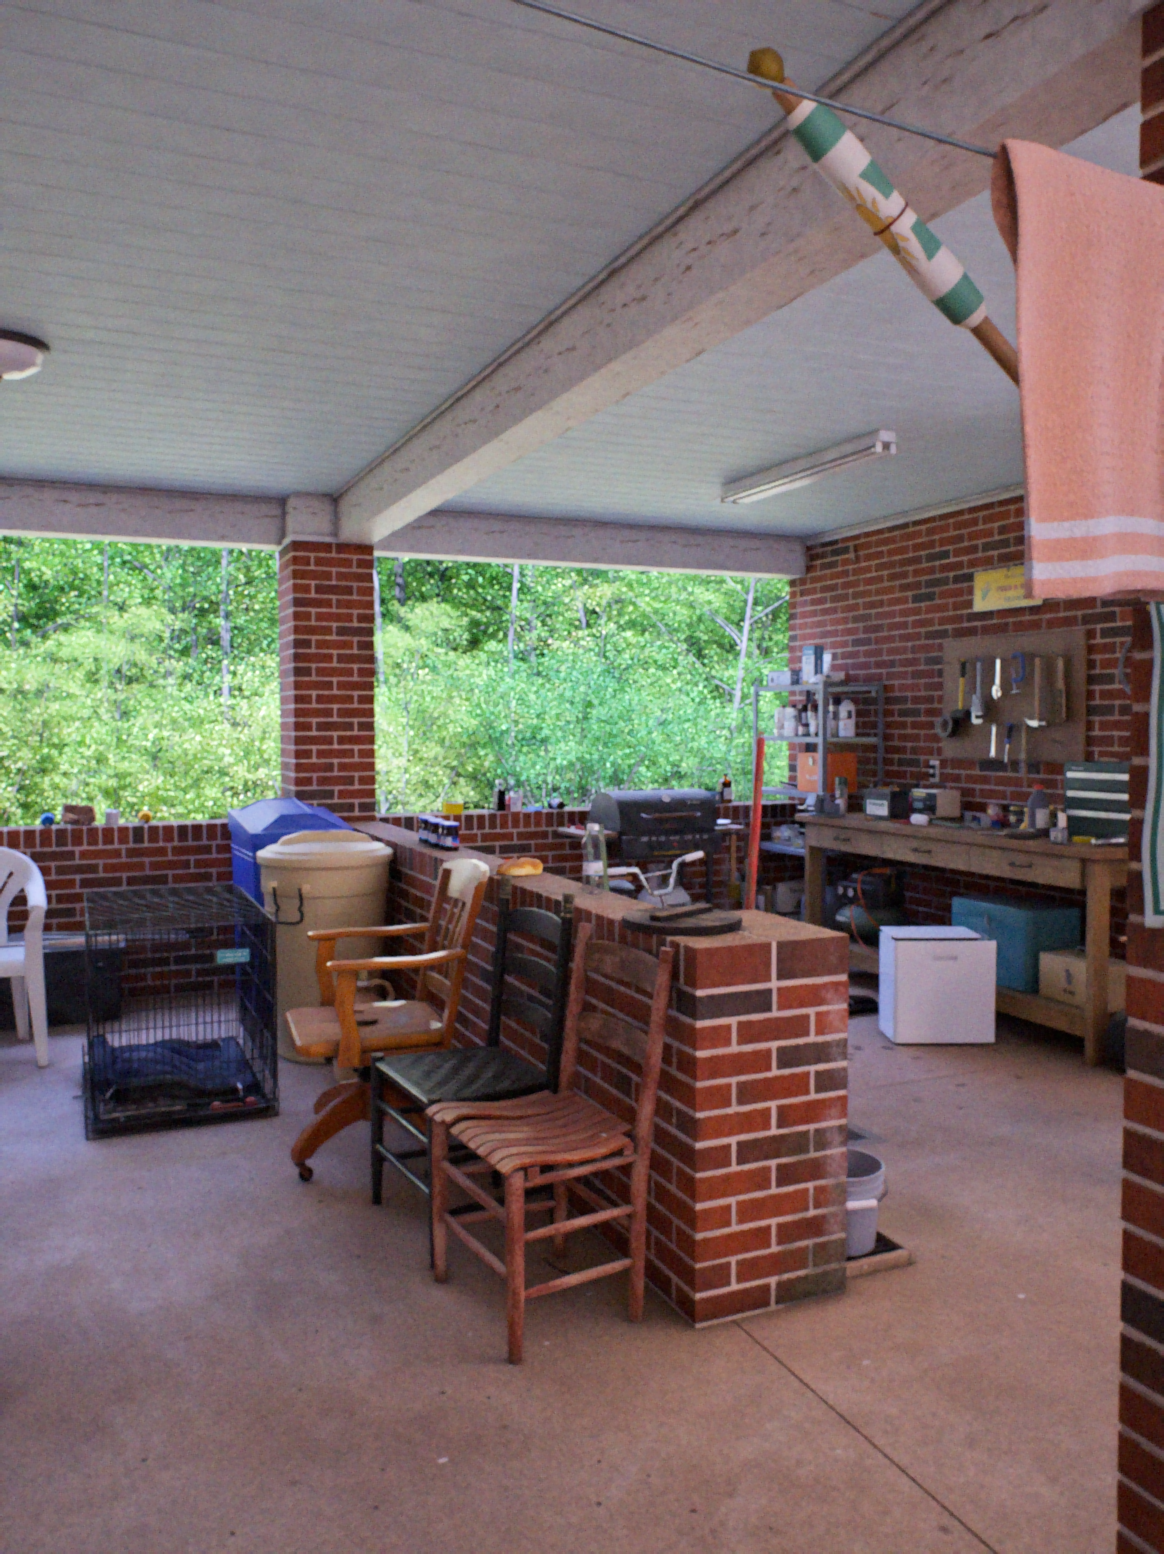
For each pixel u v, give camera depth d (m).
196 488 5.825
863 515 6.619
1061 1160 3.709
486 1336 2.651
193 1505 2.080
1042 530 0.873
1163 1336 1.533
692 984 2.665
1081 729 5.419
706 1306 2.691
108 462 5.242
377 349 3.666
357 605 6.058
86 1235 3.178
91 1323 2.712
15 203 2.631
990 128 1.831
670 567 7.035
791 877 7.446
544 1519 2.042
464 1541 1.987
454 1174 2.806
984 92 1.802
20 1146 3.848
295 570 5.926
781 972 2.741
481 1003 4.026
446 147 2.378
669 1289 2.792
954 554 6.195
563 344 3.301
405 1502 2.087
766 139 2.314
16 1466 2.190
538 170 2.478
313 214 2.690
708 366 3.844
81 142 2.355
